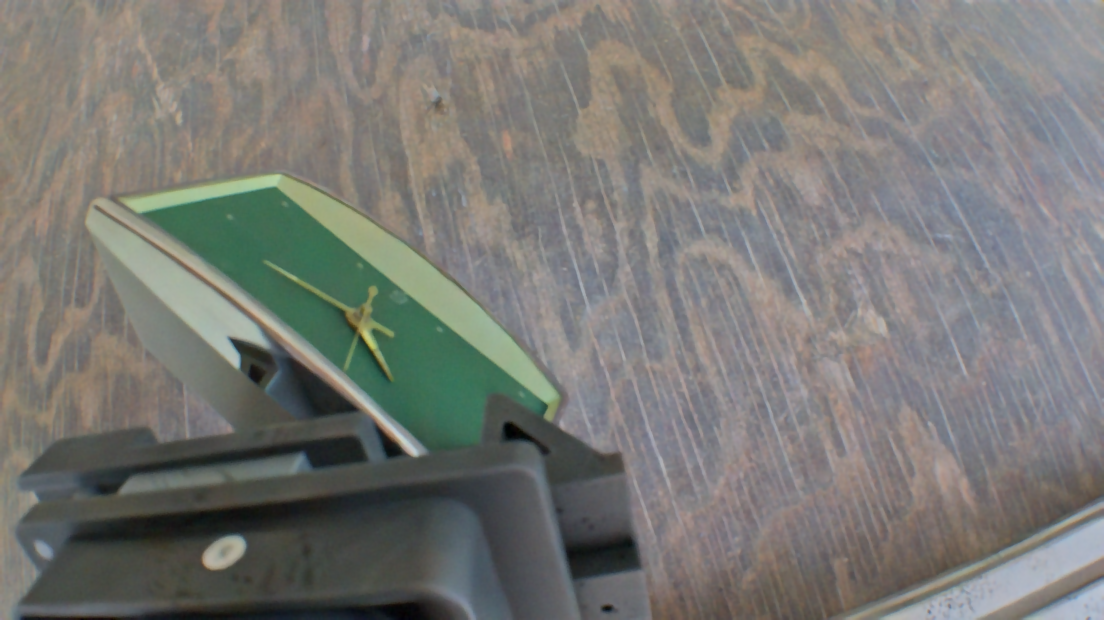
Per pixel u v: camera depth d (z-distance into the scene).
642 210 0.331
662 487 0.282
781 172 0.328
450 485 0.094
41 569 0.104
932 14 0.353
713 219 0.324
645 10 0.379
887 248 0.305
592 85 0.364
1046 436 0.261
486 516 0.097
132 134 0.411
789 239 0.314
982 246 0.298
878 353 0.288
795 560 0.262
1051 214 0.297
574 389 0.303
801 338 0.296
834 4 0.364
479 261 0.334
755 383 0.292
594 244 0.328
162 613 0.082
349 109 0.384
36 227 0.398
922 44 0.346
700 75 0.356
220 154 0.388
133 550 0.094
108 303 0.362
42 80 0.462
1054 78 0.326
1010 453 0.262
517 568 0.101
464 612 0.081
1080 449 0.255
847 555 0.259
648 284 0.316
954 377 0.278
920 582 0.247
